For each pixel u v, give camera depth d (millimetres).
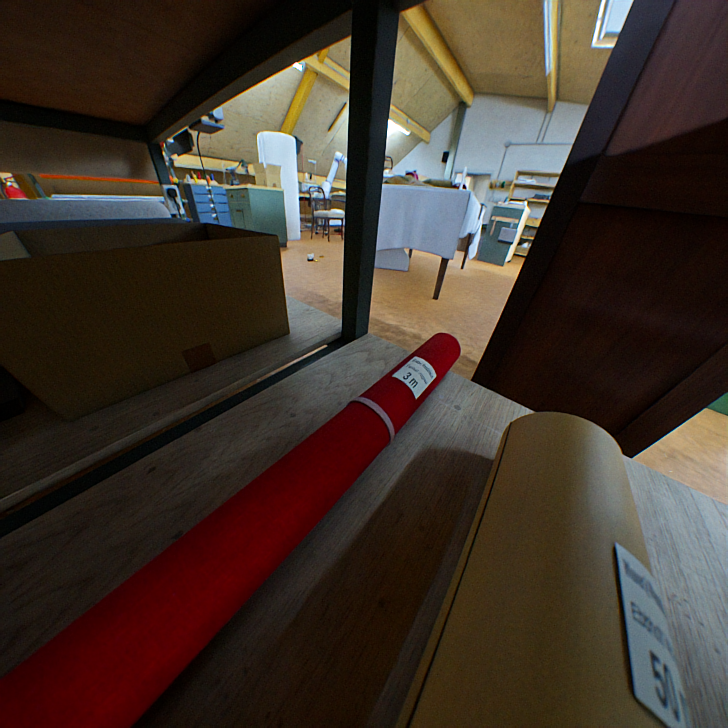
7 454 223
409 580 182
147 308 289
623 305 352
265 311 445
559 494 147
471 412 362
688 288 287
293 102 3243
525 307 480
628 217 313
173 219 698
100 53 399
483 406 376
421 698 93
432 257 3326
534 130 4131
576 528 125
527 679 79
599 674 76
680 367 317
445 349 390
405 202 1356
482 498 195
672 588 177
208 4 298
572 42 2438
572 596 99
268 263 403
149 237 534
